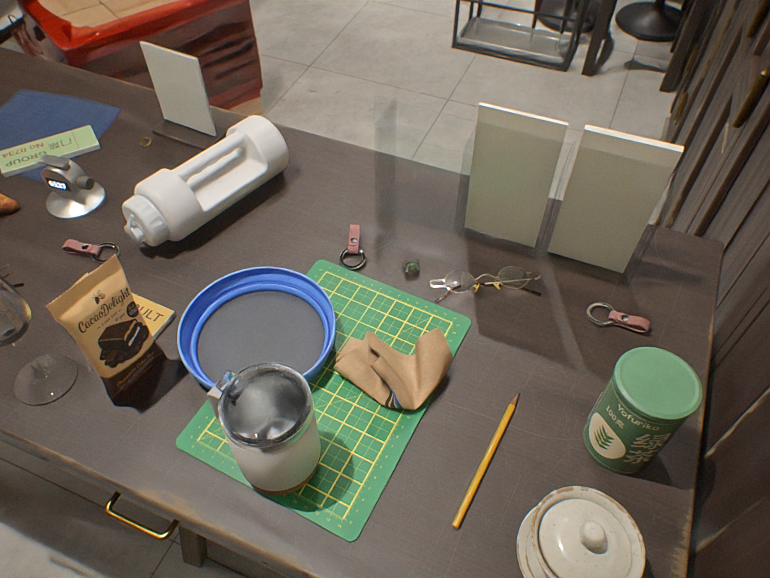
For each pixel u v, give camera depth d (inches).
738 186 37.33
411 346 28.89
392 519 23.97
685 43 88.68
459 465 25.33
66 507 55.42
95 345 24.05
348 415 26.66
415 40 105.09
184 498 24.56
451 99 94.29
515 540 23.46
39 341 29.35
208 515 24.13
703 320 29.86
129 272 32.02
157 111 40.83
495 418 26.65
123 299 24.09
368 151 38.12
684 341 29.10
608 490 24.65
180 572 51.89
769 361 23.98
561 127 26.11
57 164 32.99
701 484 26.89
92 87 42.57
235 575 51.70
